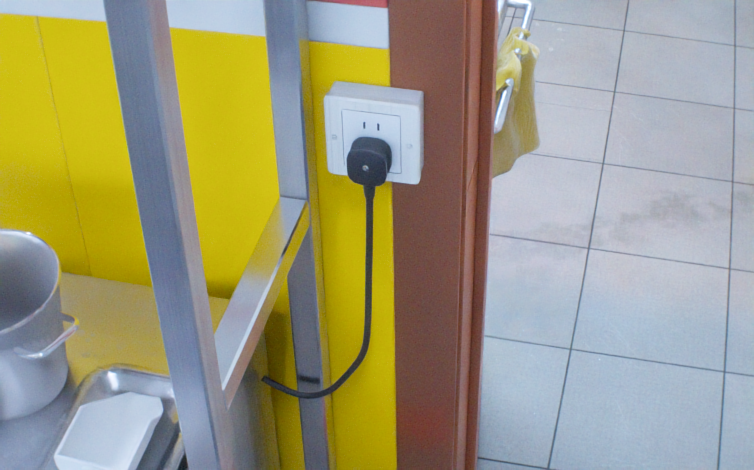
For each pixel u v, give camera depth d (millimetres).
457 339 1295
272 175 1204
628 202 2694
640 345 2364
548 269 2538
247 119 1167
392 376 1345
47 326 1131
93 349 1245
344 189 1193
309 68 1098
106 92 1189
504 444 2191
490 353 2363
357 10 1057
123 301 1298
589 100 2995
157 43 751
